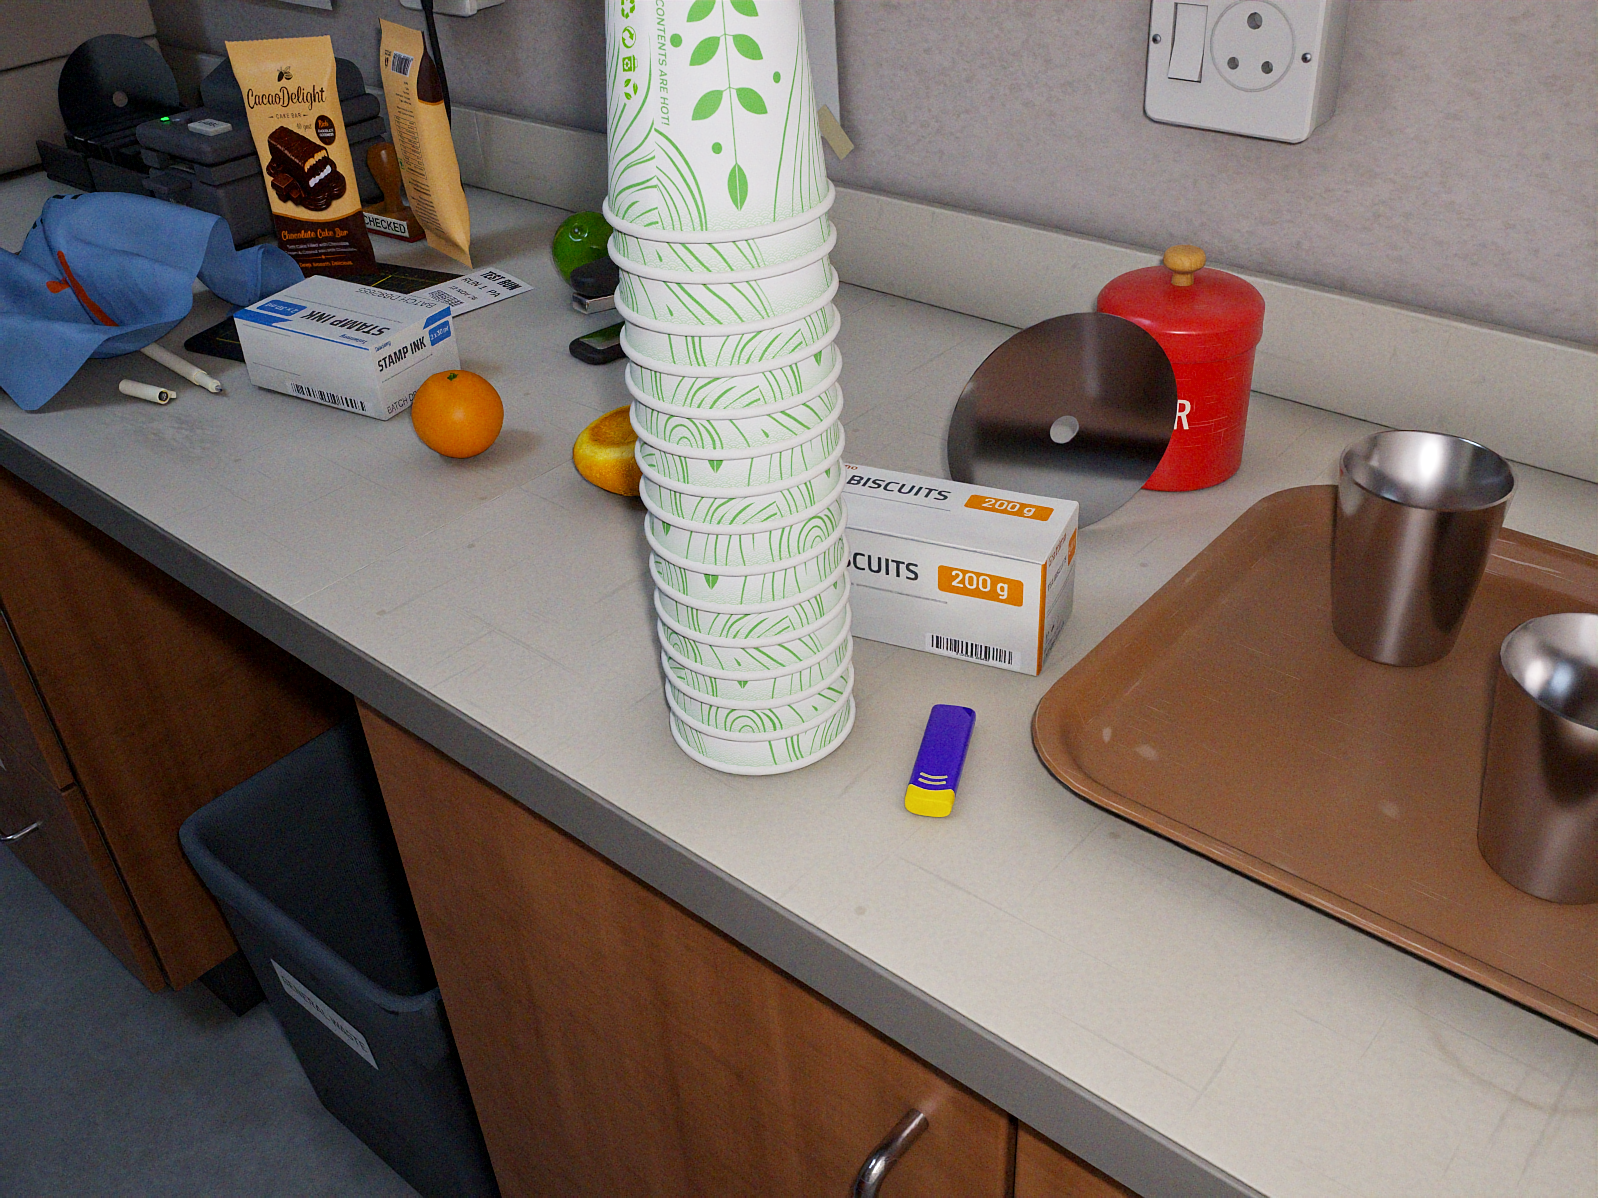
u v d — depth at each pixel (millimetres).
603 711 621
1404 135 734
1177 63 756
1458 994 467
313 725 1582
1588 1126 422
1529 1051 446
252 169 1141
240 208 1144
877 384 880
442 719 638
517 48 1169
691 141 440
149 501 806
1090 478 707
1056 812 552
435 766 720
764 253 461
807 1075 605
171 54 1525
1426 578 575
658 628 578
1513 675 465
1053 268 898
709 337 475
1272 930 495
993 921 506
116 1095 1555
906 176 964
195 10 1483
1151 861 527
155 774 1447
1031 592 601
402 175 1091
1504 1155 416
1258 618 645
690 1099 699
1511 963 472
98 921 1570
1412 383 776
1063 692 579
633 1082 738
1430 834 525
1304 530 700
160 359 960
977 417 672
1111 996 475
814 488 521
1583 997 458
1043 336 657
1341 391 806
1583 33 658
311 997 1293
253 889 1247
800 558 527
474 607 695
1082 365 671
